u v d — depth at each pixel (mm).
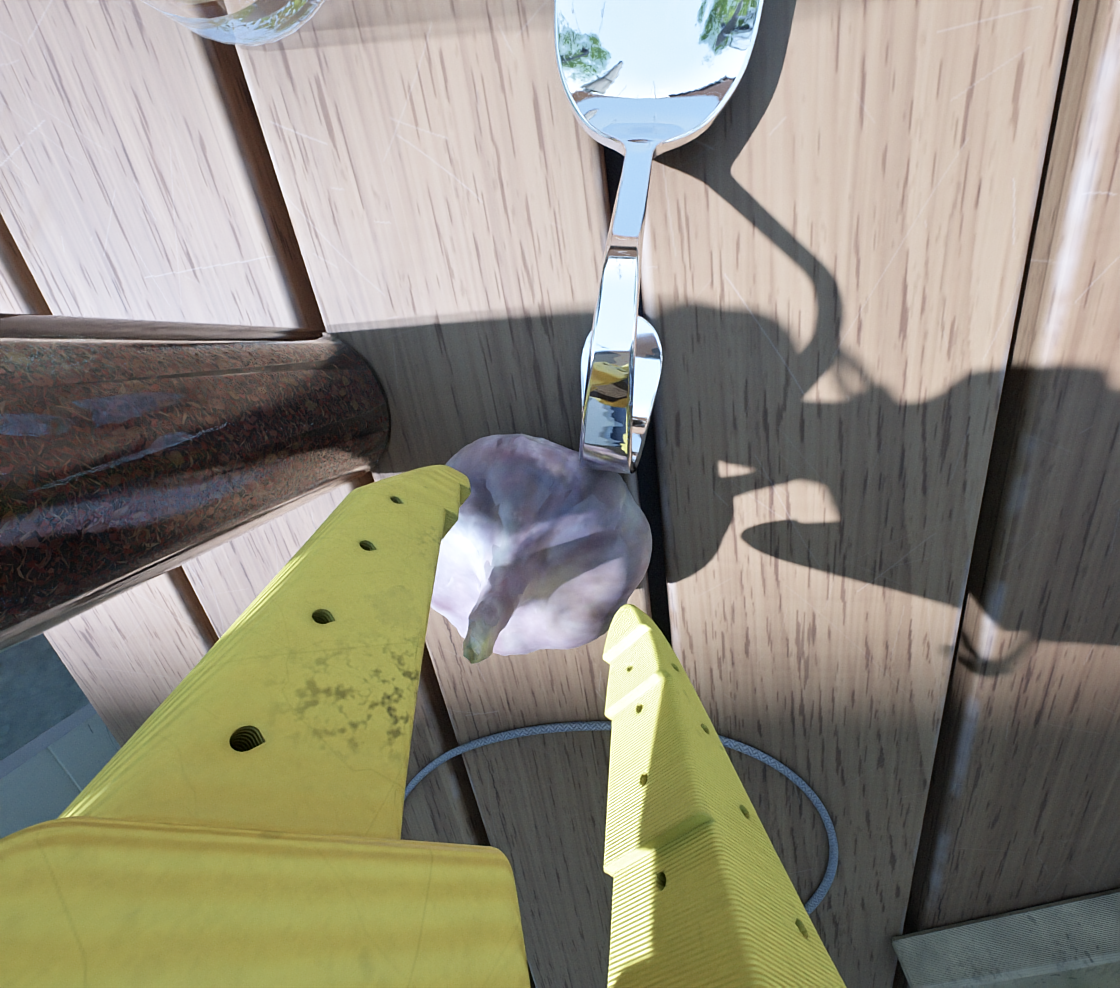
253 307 109
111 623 159
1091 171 78
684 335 97
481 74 85
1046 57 73
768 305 92
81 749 1257
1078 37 77
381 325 106
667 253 92
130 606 154
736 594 118
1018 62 74
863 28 75
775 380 97
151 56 92
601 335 50
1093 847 131
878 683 121
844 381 95
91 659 168
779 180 85
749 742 136
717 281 92
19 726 441
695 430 104
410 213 96
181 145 98
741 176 85
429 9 83
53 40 94
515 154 89
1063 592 105
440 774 163
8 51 96
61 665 471
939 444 97
